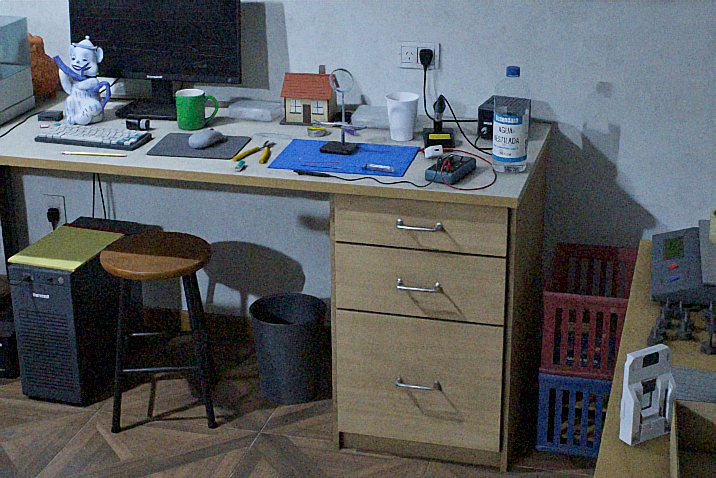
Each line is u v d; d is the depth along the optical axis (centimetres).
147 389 380.0
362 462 341.8
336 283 328.2
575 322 364.6
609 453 181.6
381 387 335.5
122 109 371.6
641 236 365.7
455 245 316.0
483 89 362.6
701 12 339.9
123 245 357.4
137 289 395.7
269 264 399.8
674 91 349.0
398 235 319.0
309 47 371.5
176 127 359.7
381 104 372.0
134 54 368.8
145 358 398.5
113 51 369.8
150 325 417.6
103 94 392.0
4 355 383.4
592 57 351.5
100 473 337.7
